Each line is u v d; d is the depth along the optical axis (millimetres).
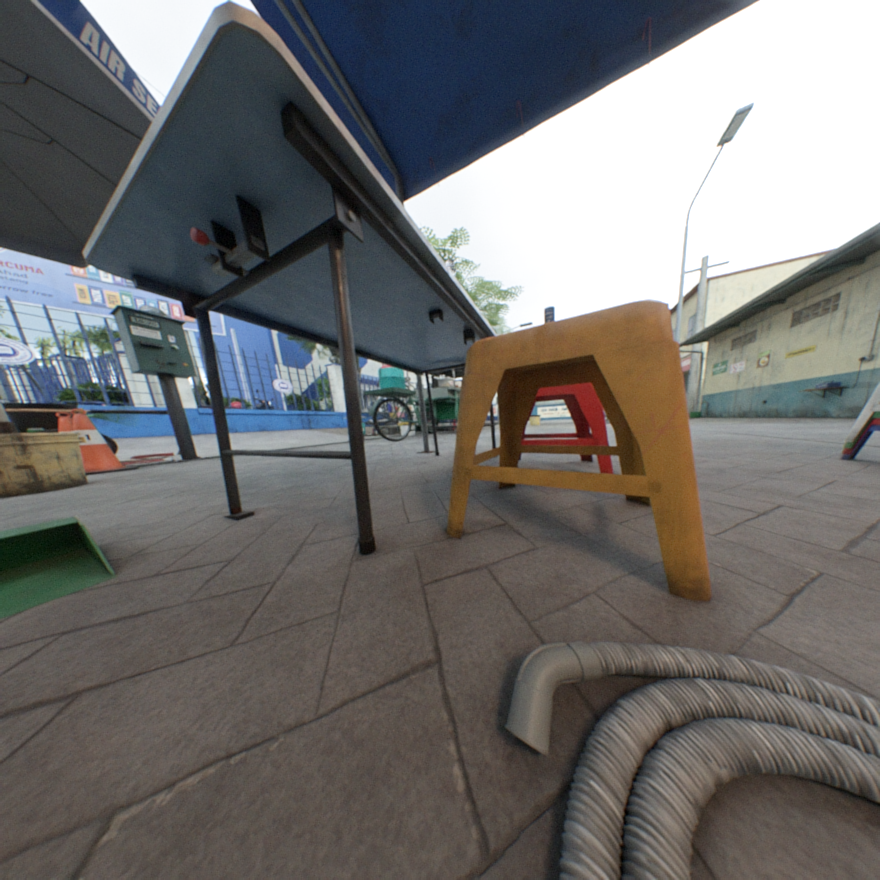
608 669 169
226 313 584
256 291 535
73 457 1015
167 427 3581
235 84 215
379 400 2592
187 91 218
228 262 364
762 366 4705
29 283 3469
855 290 3236
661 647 185
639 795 117
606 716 150
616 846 104
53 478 956
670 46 868
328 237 320
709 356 6349
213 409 536
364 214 330
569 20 876
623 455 537
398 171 1343
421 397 1578
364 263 460
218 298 473
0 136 1032
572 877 96
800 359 3970
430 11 853
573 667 167
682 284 6528
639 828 108
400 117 1135
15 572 364
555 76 993
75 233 1393
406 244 401
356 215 323
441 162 1275
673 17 848
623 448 533
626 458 536
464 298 608
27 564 386
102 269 442
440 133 1186
